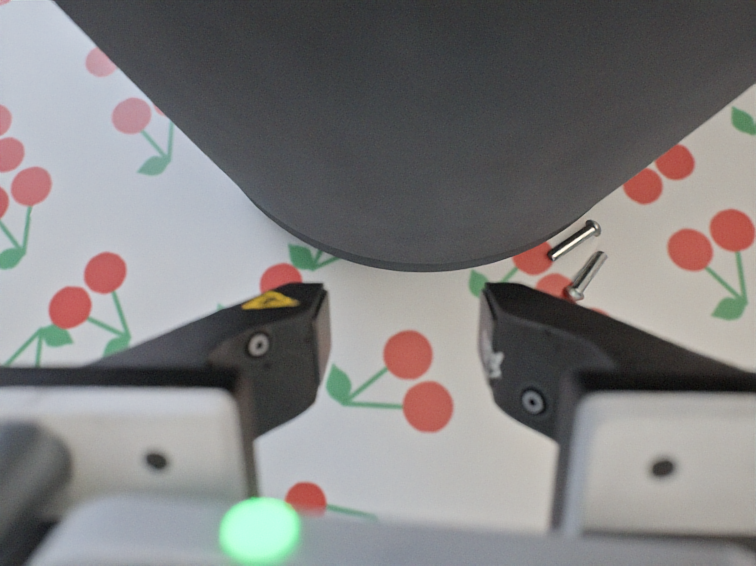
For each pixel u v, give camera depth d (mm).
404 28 79
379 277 279
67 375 60
